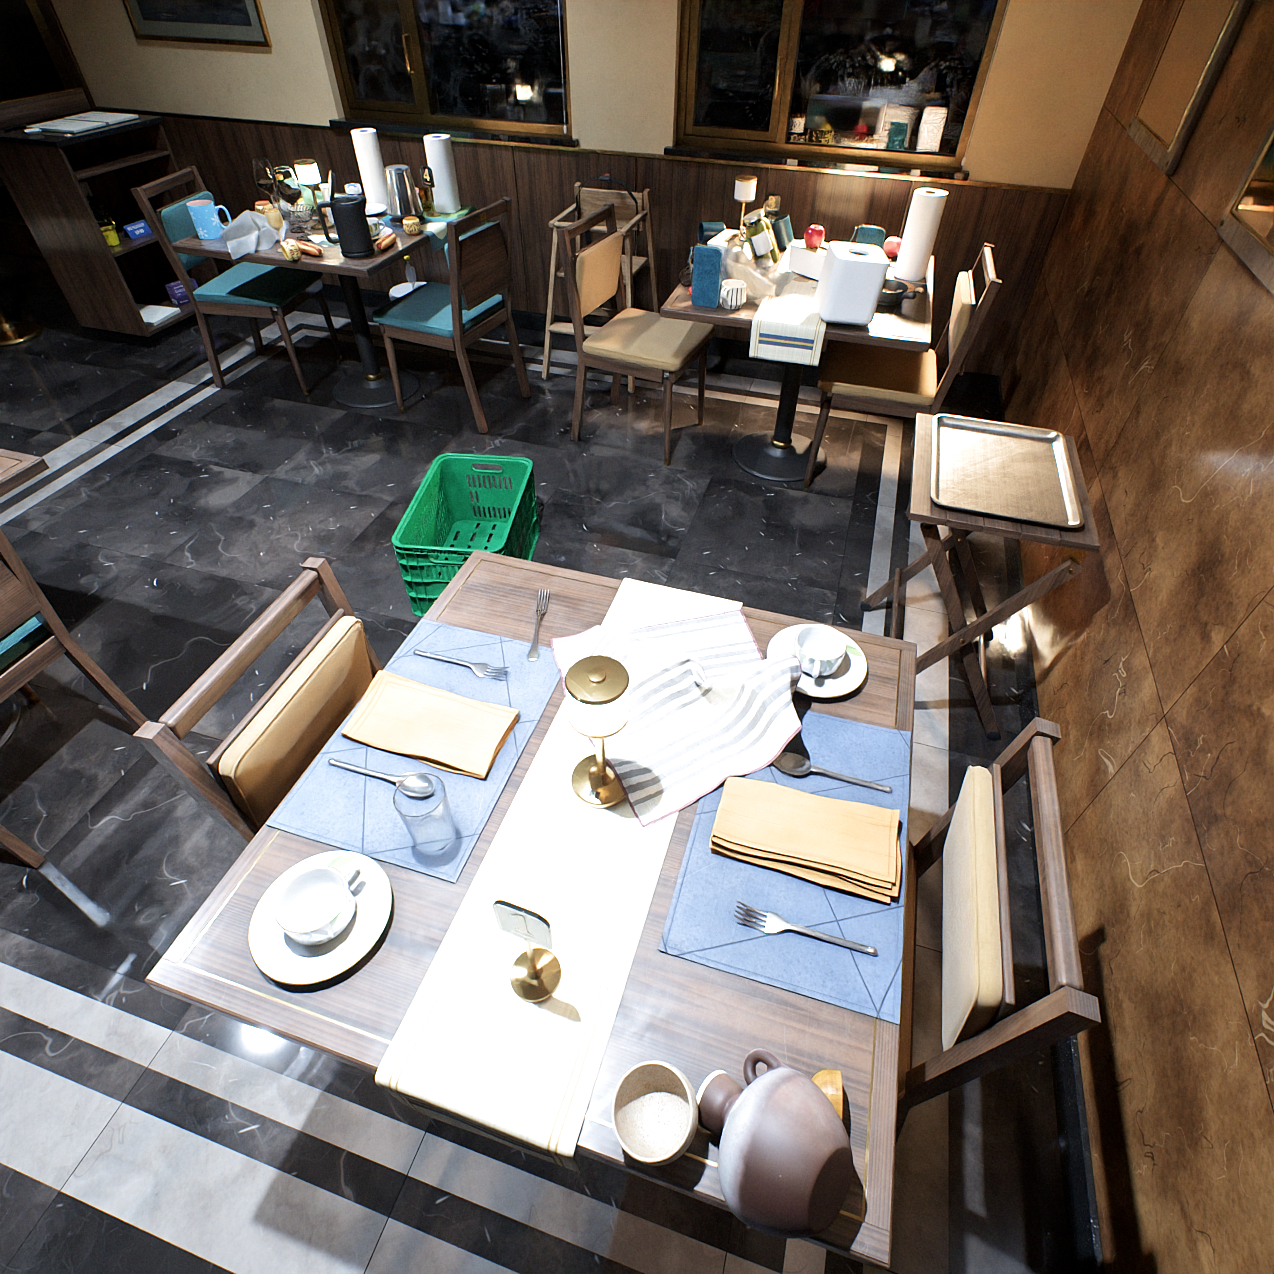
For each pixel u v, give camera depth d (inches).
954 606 71.22
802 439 128.35
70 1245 49.75
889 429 133.01
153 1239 50.03
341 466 121.42
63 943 64.38
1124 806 57.23
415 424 131.94
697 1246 50.16
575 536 108.37
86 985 61.87
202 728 81.70
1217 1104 40.03
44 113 139.25
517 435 129.60
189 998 34.05
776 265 109.31
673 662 45.43
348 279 126.11
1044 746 39.12
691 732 45.42
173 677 87.13
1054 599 83.30
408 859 38.98
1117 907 54.91
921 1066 40.20
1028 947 65.29
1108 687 64.66
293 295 129.99
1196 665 51.65
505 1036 32.92
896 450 127.65
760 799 41.18
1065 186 118.42
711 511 113.50
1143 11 100.26
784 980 34.77
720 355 154.46
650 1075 30.71
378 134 144.85
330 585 50.34
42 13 148.62
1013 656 91.59
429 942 35.95
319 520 110.39
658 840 40.08
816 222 132.17
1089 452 82.68
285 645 91.24
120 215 157.19
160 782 76.51
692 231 139.49
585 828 40.58
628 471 121.52
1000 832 39.02
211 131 154.49
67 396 137.83
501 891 37.85
